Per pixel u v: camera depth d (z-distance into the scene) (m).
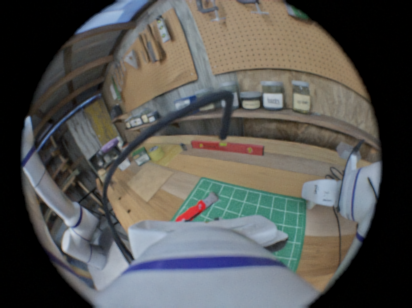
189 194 0.424
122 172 0.743
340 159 0.226
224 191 0.393
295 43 0.115
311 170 0.317
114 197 0.520
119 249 0.377
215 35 0.253
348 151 0.068
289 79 0.262
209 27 0.224
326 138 0.283
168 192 0.466
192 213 0.331
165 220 0.352
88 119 1.036
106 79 0.828
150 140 1.051
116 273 0.237
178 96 0.613
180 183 0.490
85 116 0.972
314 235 0.145
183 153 0.701
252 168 0.445
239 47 0.261
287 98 0.323
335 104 0.163
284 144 0.416
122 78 0.678
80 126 0.935
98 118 1.195
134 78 0.626
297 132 0.384
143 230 0.090
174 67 0.456
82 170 1.230
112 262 0.291
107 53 0.450
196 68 0.435
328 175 0.248
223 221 0.146
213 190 0.411
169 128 0.866
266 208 0.289
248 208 0.312
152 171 0.624
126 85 0.723
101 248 0.335
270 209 0.281
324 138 0.292
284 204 0.273
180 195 0.434
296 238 0.174
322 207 0.189
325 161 0.302
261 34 0.168
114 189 0.598
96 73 0.658
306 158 0.375
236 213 0.311
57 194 0.153
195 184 0.463
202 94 0.533
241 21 0.151
